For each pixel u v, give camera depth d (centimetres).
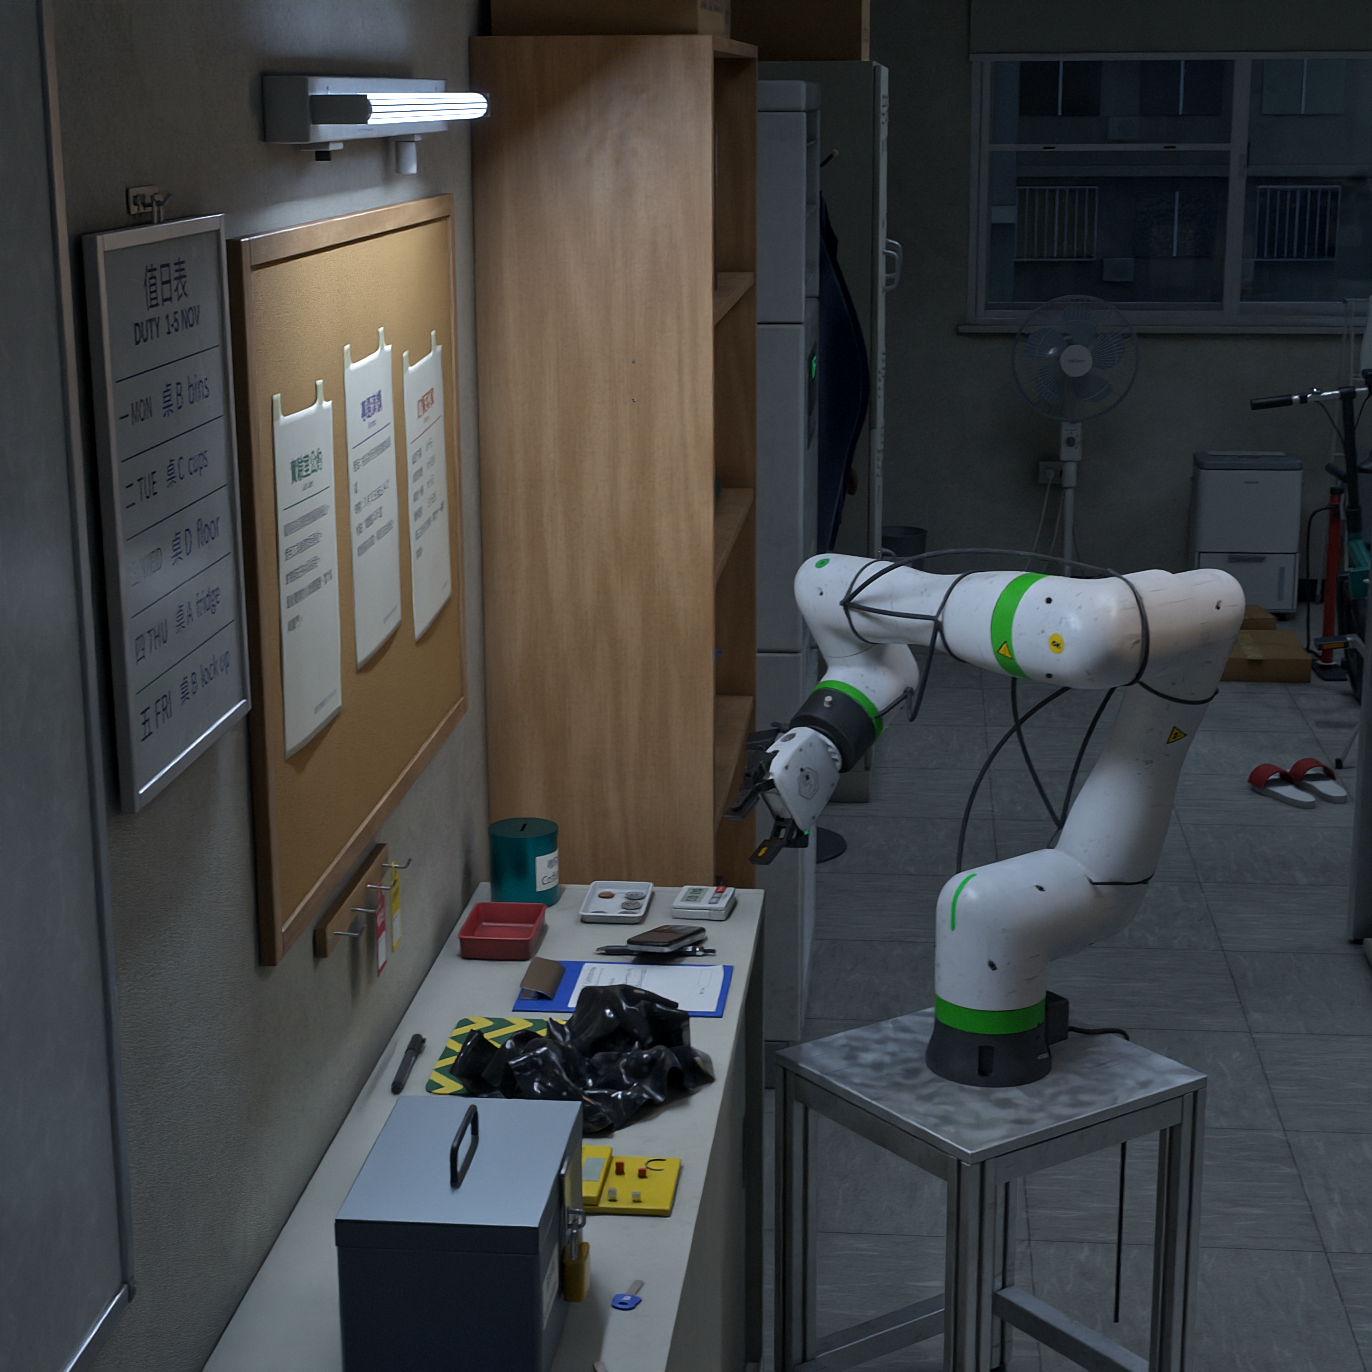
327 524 225.9
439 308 276.7
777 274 399.5
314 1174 229.8
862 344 543.2
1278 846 571.5
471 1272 187.4
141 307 170.8
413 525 264.3
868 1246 375.0
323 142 215.8
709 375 304.1
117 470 165.3
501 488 310.2
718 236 377.1
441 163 282.3
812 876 465.0
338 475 230.4
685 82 295.8
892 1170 401.3
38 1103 154.4
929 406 840.1
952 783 625.0
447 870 293.8
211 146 191.8
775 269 399.3
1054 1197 391.2
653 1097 242.4
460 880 302.3
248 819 206.0
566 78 297.1
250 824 206.6
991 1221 280.4
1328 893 538.0
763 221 397.6
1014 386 835.6
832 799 609.2
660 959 286.2
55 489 155.4
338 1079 240.0
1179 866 557.3
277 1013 216.5
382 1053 259.7
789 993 429.6
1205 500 803.9
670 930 290.0
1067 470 810.6
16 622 149.1
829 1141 412.5
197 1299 193.8
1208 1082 436.1
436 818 286.5
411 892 273.0
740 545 388.5
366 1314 189.2
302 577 216.8
